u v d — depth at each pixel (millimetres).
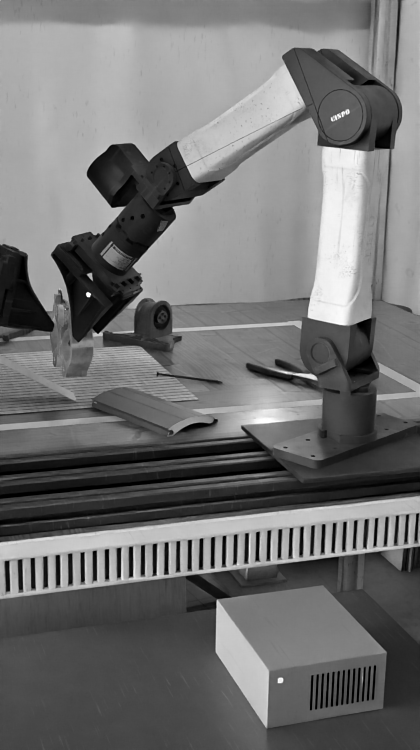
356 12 2222
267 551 1201
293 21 2191
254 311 2220
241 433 1481
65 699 2048
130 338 1932
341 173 1237
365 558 3218
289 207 2288
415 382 1735
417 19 2153
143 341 1915
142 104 2133
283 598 2200
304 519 1211
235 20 2149
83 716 1996
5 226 2116
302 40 2209
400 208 2259
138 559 1152
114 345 1933
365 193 1237
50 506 1152
